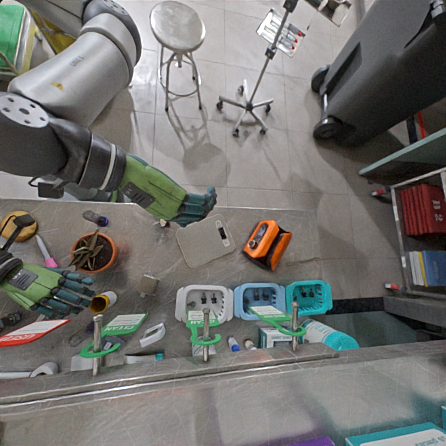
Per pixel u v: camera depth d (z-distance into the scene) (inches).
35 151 7.13
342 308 66.78
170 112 65.58
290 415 8.73
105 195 52.20
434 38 39.33
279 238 26.54
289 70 78.67
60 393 7.33
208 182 64.36
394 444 8.74
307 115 76.92
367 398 9.56
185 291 24.44
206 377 8.19
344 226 72.21
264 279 28.52
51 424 7.09
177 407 7.91
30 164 7.29
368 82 52.92
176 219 12.14
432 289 66.35
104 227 25.36
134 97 63.90
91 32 11.58
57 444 7.04
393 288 67.30
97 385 7.57
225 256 27.92
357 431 9.21
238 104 66.64
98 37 11.42
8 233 22.80
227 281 27.42
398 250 75.38
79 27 14.57
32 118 7.02
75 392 7.42
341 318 66.21
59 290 16.79
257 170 68.63
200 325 11.02
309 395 9.03
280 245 26.15
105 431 7.35
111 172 9.03
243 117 70.92
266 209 30.32
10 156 6.85
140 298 24.90
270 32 48.06
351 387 9.49
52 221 24.30
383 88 51.57
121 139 60.90
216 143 67.14
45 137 7.24
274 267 26.00
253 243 26.17
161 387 7.61
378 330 68.26
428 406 10.13
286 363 9.17
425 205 62.61
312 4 39.87
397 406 9.80
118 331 10.26
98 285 24.19
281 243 26.16
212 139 67.08
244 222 29.28
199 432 7.94
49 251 23.74
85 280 18.15
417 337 65.08
